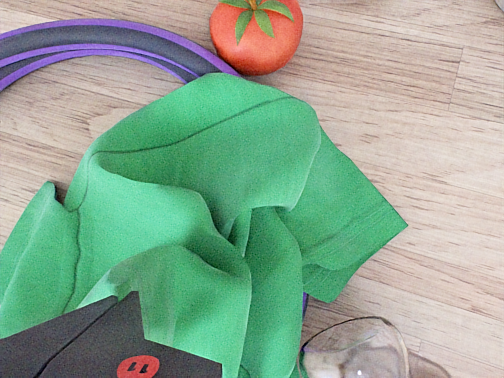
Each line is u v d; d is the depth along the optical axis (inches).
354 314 8.82
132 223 8.42
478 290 8.63
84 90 10.69
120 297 4.97
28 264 8.69
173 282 6.89
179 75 9.86
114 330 3.95
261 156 8.00
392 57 9.86
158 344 3.62
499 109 9.32
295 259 7.67
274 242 7.74
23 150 10.55
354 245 8.61
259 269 7.79
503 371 8.30
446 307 8.64
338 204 9.01
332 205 8.91
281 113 8.45
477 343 8.44
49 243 8.79
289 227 8.28
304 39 10.23
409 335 8.62
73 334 3.85
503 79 9.45
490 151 9.16
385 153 9.42
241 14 8.62
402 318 8.69
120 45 9.48
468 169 9.14
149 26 9.29
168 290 6.78
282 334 7.12
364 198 9.16
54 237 8.82
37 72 10.96
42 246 8.78
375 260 8.98
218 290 6.86
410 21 9.99
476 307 8.58
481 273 8.69
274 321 7.23
